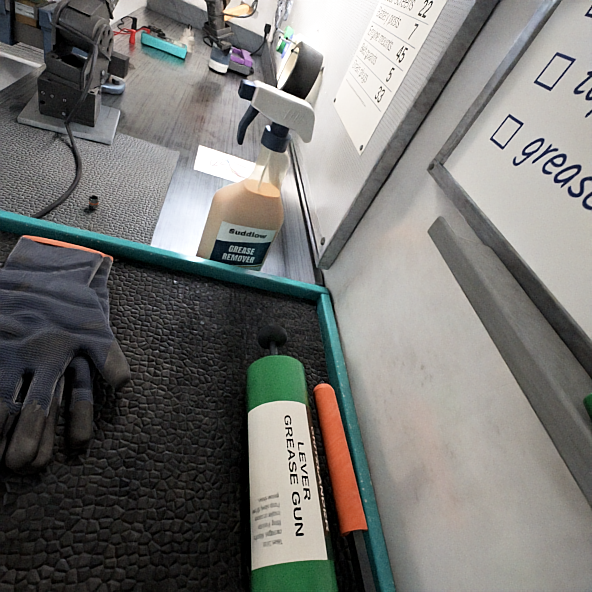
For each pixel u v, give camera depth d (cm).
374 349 37.0
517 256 22.4
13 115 66.3
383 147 40.6
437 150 34.3
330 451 29.1
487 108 28.1
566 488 18.1
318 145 62.8
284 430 27.7
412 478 28.1
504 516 20.8
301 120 40.6
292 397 30.1
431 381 28.6
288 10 102.4
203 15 172.0
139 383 31.6
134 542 23.8
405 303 33.9
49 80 65.4
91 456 26.3
